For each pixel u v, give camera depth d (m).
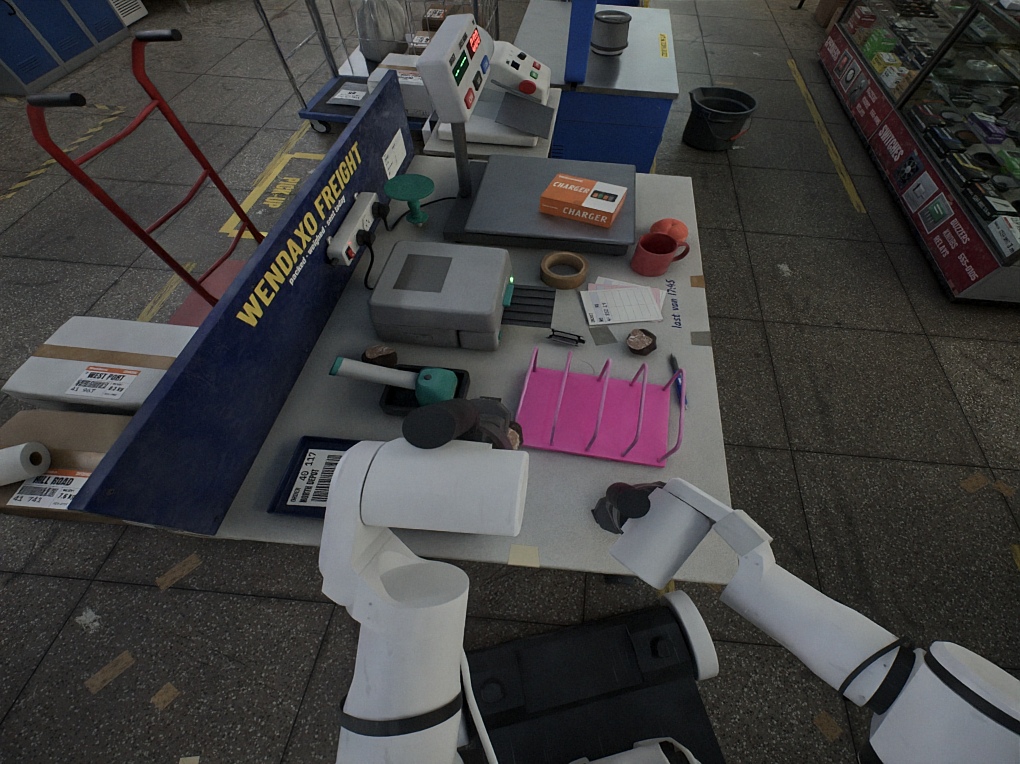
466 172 1.196
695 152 2.848
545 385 0.948
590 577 1.398
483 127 1.487
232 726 1.162
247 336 0.774
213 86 3.107
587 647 1.147
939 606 1.388
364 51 2.981
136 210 2.322
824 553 1.466
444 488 0.335
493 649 1.147
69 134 2.701
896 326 2.054
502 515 0.330
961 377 1.900
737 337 1.981
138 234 1.382
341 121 2.684
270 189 2.465
